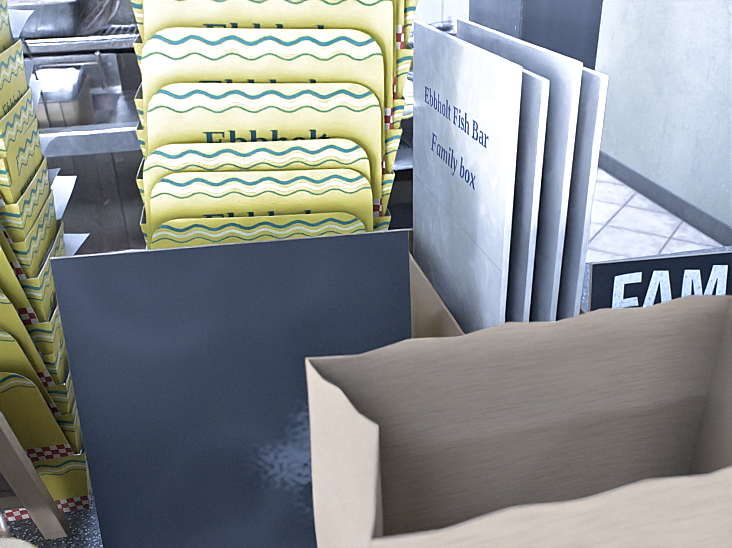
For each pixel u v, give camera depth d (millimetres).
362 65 532
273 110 536
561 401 442
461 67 642
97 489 548
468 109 638
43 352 607
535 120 565
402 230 524
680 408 470
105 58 2250
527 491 467
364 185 575
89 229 1983
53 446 643
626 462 481
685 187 3508
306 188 566
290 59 520
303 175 558
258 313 527
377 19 522
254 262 516
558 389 437
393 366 396
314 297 529
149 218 569
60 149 1863
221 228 568
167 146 533
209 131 538
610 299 563
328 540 416
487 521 279
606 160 4184
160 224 568
